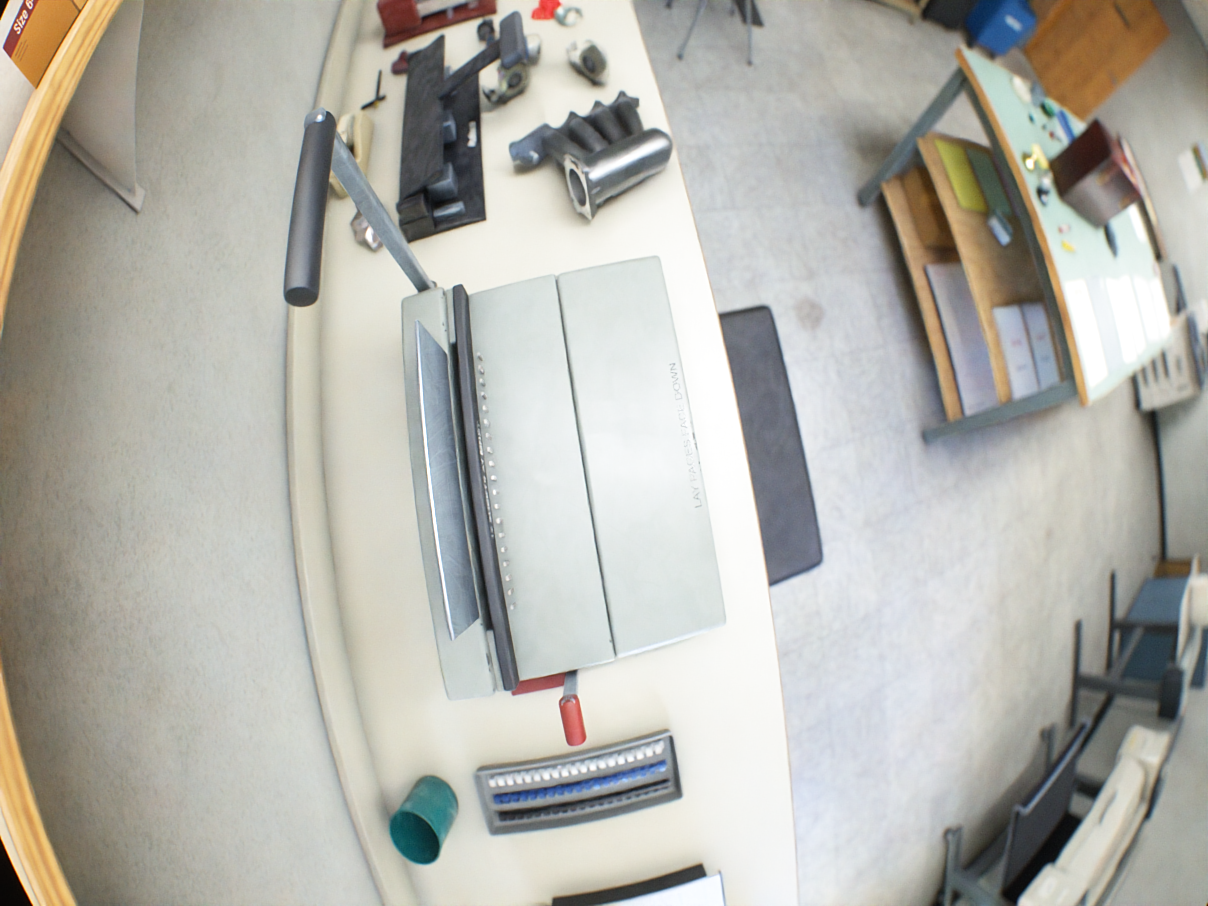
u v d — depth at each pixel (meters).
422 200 0.565
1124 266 0.886
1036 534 1.614
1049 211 0.819
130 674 0.163
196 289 0.322
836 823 1.356
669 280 0.659
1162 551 1.717
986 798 1.381
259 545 0.409
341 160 0.277
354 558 0.564
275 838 0.275
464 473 0.485
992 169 1.315
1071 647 1.537
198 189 0.309
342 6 0.634
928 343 1.695
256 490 0.421
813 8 2.011
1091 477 1.718
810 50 1.927
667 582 0.502
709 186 1.709
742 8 1.647
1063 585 1.588
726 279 1.648
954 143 1.308
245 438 0.410
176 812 0.157
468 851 0.508
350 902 0.345
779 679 0.584
